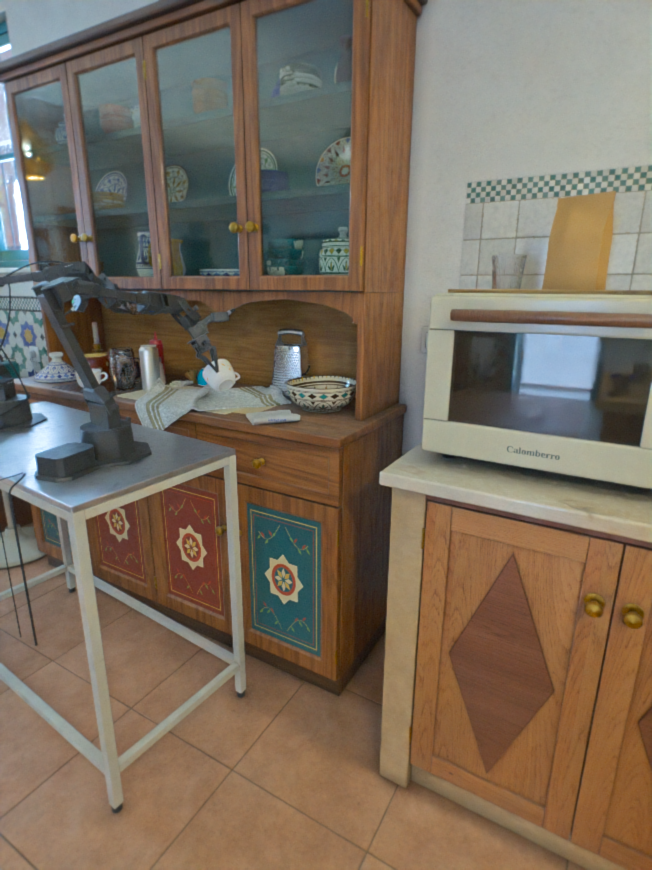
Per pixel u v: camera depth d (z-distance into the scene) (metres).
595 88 1.245
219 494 1.601
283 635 1.613
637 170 1.239
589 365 0.908
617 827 1.037
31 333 2.700
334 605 1.466
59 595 2.100
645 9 1.165
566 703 1.022
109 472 1.189
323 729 1.471
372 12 1.193
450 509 1.052
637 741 0.975
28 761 1.364
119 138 1.668
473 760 1.180
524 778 1.122
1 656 1.751
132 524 1.886
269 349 1.919
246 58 1.362
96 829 1.195
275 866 1.121
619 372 0.887
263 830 1.195
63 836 1.179
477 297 0.977
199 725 1.480
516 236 1.408
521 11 1.285
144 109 1.577
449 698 1.173
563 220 1.179
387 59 1.290
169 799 1.266
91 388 1.229
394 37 1.306
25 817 1.221
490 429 1.023
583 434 0.940
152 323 2.205
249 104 1.389
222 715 1.516
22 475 1.134
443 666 1.161
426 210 1.518
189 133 1.642
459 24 1.361
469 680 1.128
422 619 1.151
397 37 1.321
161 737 1.440
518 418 0.993
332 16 1.365
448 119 1.429
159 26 1.468
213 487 1.608
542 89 1.301
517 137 1.354
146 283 1.750
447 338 1.023
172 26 1.455
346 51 1.360
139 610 1.819
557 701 1.039
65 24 2.072
